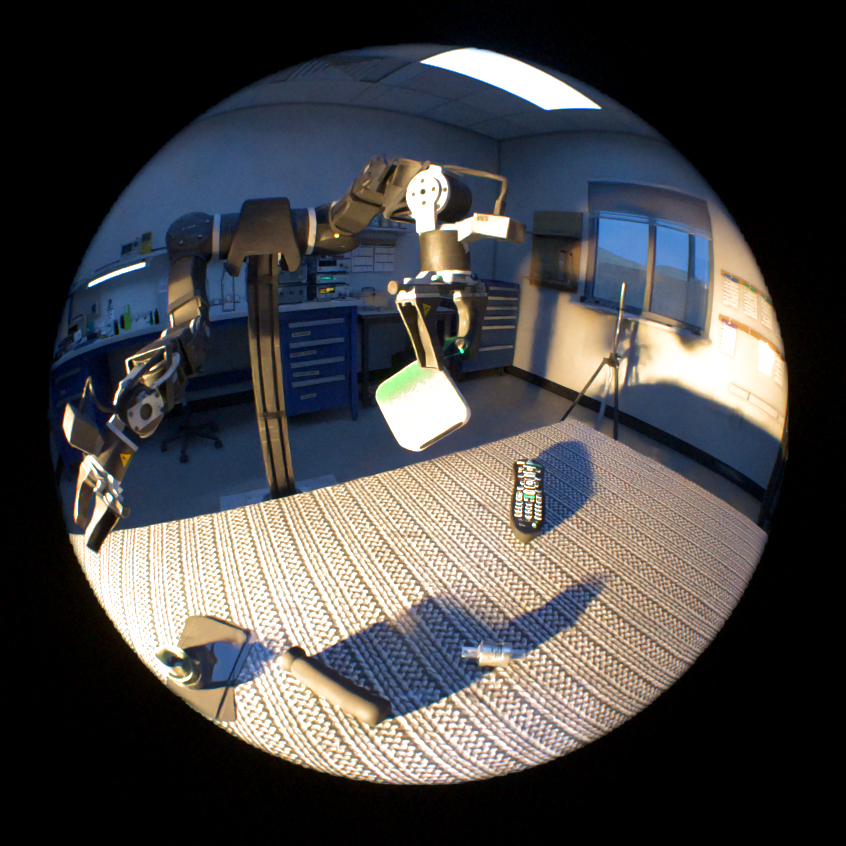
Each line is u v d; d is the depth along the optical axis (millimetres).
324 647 328
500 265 3580
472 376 3659
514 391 3319
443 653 333
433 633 358
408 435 402
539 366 3441
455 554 478
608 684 265
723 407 1920
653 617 342
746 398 1704
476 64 1312
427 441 405
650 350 2410
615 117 1571
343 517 538
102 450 290
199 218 528
